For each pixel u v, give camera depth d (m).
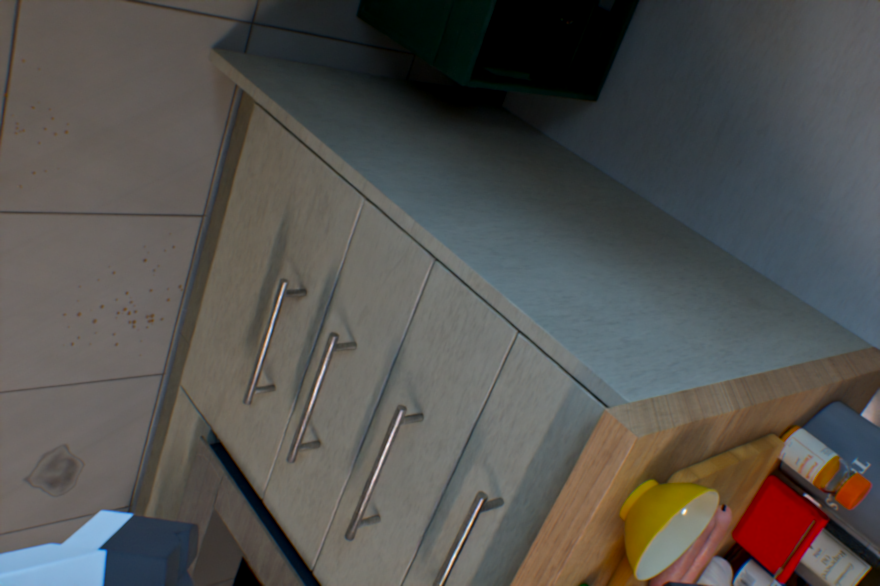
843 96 1.195
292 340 1.183
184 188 1.411
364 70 1.499
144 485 1.710
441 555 0.985
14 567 0.106
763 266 1.292
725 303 1.118
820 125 1.220
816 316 1.207
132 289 1.460
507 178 1.257
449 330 0.955
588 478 0.776
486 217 1.080
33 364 1.423
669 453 0.805
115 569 0.117
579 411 0.830
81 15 1.163
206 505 1.343
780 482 1.049
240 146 1.378
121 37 1.212
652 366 0.871
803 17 1.229
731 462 0.887
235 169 1.393
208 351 1.357
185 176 1.399
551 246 1.072
